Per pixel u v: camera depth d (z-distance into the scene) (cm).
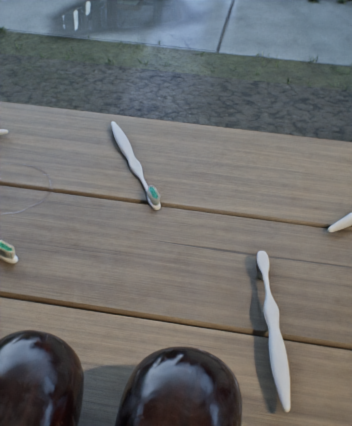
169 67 281.2
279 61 283.5
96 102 254.3
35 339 49.1
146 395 45.0
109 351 57.9
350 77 279.5
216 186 78.4
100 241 69.7
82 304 62.4
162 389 44.9
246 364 57.2
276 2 348.7
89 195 76.5
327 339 59.8
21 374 46.2
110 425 51.9
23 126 88.0
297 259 68.5
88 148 84.2
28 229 70.8
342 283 65.8
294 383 55.8
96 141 85.6
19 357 47.4
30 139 85.4
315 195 77.7
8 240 69.3
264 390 55.1
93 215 73.2
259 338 59.7
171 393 44.6
